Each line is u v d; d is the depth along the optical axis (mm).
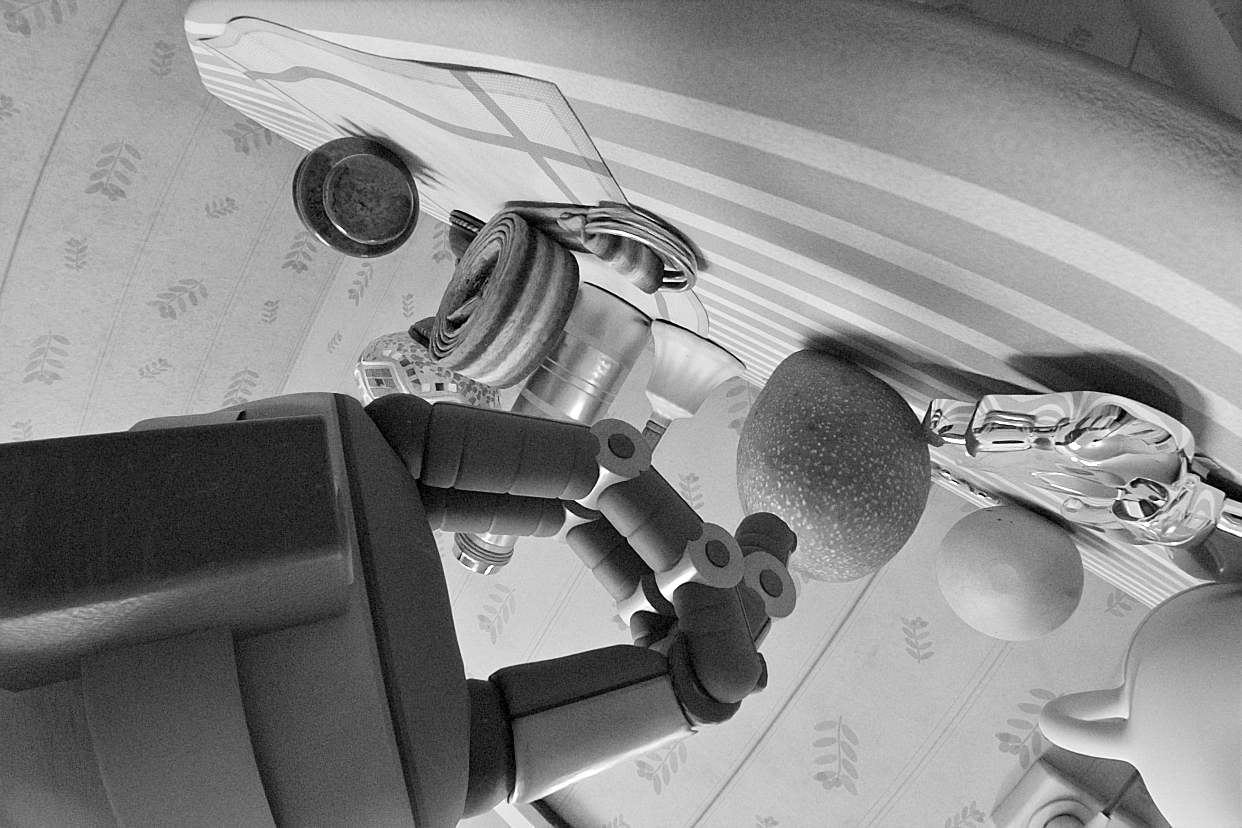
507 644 550
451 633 59
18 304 417
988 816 347
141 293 532
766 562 100
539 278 200
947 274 84
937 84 52
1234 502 74
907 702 388
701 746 452
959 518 393
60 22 329
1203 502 76
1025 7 406
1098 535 188
